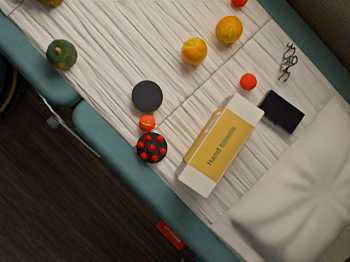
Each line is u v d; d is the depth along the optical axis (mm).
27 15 739
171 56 763
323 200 729
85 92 753
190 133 770
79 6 747
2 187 1523
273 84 781
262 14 776
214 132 660
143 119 727
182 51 718
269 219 720
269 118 759
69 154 1541
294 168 730
